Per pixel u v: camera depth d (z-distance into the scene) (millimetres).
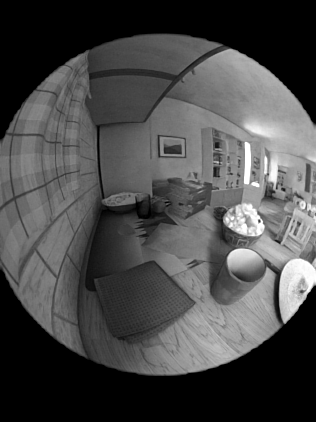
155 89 244
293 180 2560
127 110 396
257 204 2458
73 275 147
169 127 1778
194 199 465
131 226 418
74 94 71
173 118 1730
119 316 105
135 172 757
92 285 163
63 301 69
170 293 159
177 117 1745
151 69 126
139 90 241
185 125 1863
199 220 450
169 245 309
